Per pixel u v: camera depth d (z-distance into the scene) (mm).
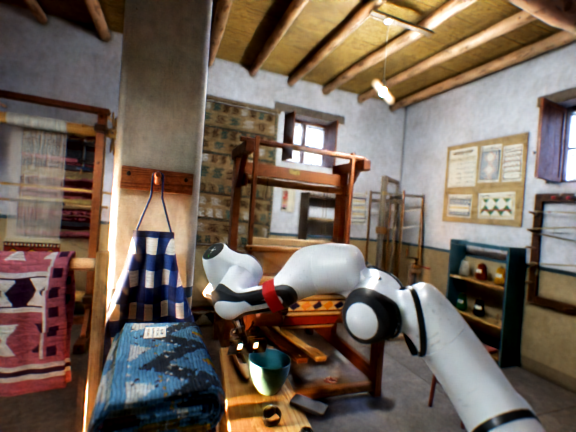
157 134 1125
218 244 939
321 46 3520
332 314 2461
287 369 1280
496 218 3567
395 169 5063
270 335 2965
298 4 2641
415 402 2435
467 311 3692
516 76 3478
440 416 2286
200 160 1197
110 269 1091
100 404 582
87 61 3520
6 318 814
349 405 2319
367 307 629
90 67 3531
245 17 3131
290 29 3241
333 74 4190
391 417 2223
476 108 3913
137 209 1110
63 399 2092
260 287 794
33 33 3339
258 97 4226
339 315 2575
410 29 2762
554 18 2109
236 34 3435
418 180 4746
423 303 629
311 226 4563
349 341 3504
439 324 610
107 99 3598
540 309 3107
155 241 1065
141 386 611
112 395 573
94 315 891
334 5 2805
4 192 3292
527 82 3366
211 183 4007
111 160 3632
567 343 2883
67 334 904
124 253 1099
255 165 2526
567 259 2926
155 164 1126
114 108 3626
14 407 1974
